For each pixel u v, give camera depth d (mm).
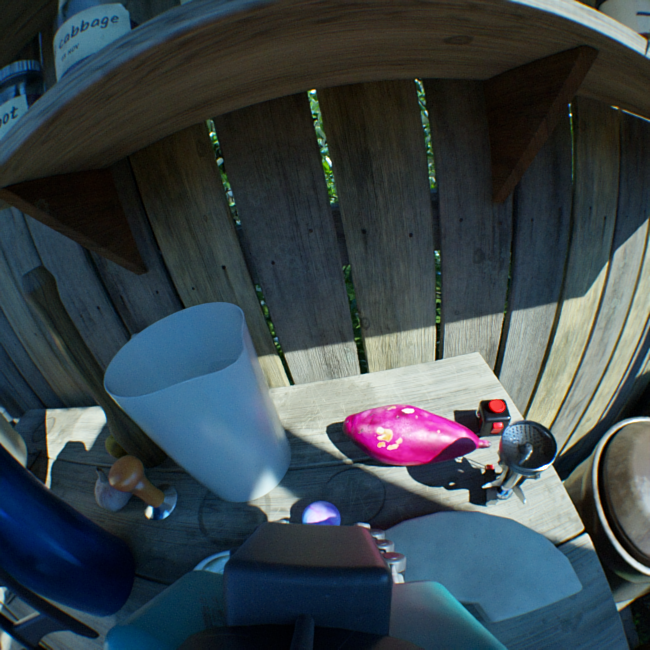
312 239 345
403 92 247
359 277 372
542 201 309
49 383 484
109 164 254
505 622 116
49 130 100
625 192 281
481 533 174
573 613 94
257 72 161
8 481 106
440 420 256
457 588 142
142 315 395
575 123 242
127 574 177
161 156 276
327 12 92
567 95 132
